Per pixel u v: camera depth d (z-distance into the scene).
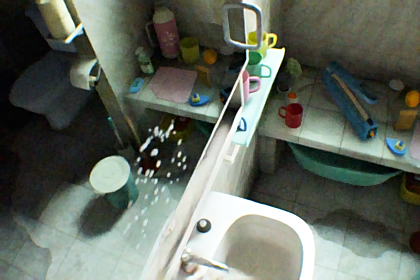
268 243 1.157
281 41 1.826
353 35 1.679
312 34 1.775
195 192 0.693
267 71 1.127
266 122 1.752
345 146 1.619
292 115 1.636
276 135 1.738
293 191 2.013
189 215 0.667
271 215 1.082
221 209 1.113
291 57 1.956
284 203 1.978
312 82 1.870
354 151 1.604
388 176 1.781
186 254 0.915
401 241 1.756
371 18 1.563
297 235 1.048
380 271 1.685
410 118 1.555
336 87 1.742
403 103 1.720
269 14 1.443
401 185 1.900
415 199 1.815
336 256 1.766
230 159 1.143
